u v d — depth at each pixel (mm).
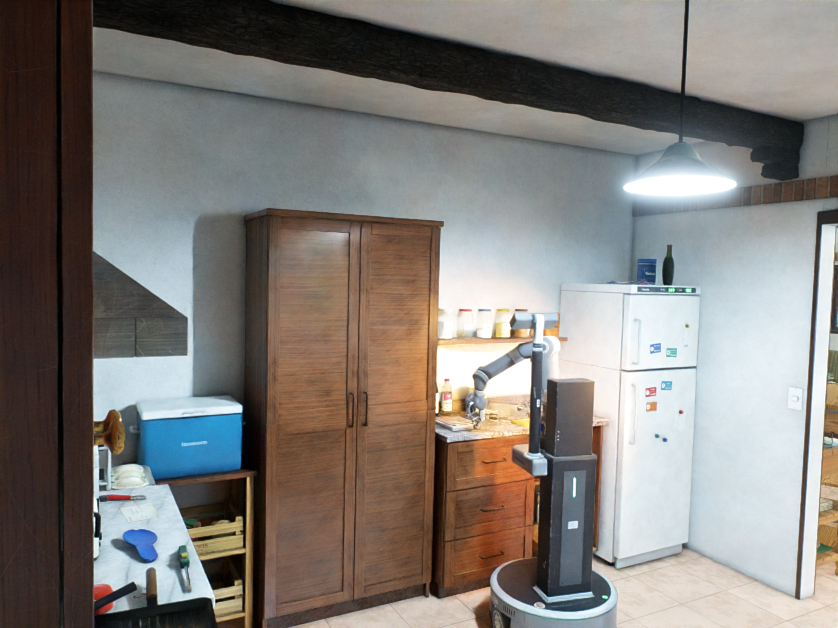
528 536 3583
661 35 2338
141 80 3018
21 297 391
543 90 2652
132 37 2491
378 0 2104
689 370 3948
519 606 2857
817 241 3408
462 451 3342
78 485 414
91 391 414
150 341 946
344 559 3162
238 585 3036
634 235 4549
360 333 3129
